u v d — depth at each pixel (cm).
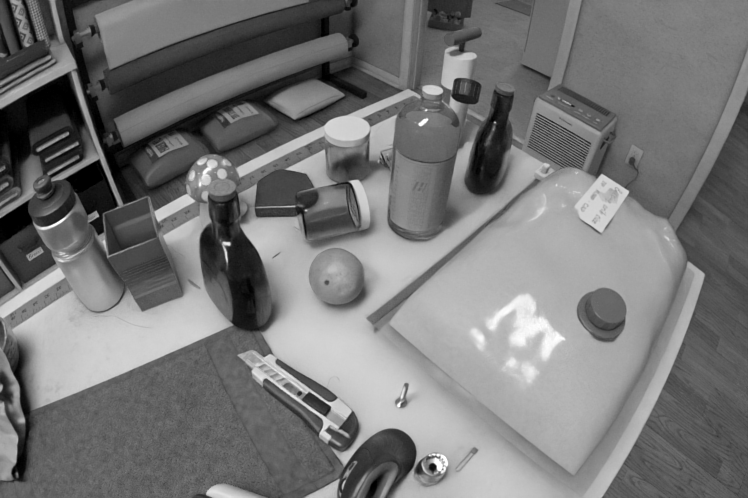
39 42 117.9
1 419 32.2
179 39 176.7
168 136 211.1
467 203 69.5
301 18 217.0
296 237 63.0
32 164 141.0
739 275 171.4
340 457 40.6
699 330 149.1
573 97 173.5
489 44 356.4
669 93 151.3
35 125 131.0
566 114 164.8
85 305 50.2
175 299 53.9
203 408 43.0
